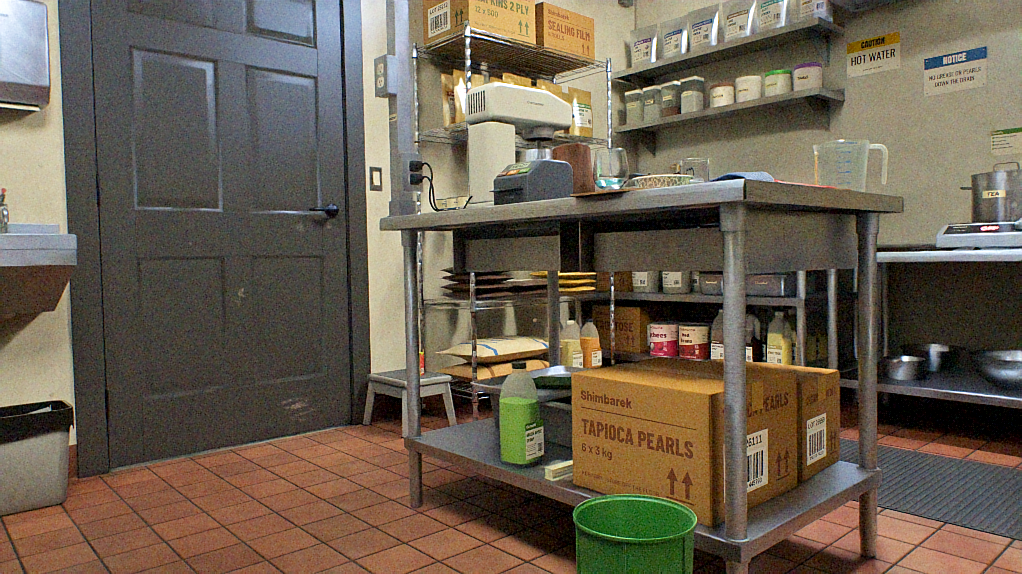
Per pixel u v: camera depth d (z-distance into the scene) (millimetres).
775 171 3917
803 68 3509
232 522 2067
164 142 2710
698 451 1406
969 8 3190
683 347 3630
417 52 3413
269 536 1956
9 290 2195
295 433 3128
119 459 2618
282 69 3017
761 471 1516
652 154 4519
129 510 2187
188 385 2783
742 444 1313
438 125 3561
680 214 1913
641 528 1354
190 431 2786
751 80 3743
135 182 2647
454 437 2140
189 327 2780
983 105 3164
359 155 3251
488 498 2230
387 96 2105
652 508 1346
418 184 2084
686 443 1426
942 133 3291
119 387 2615
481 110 2085
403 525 2017
